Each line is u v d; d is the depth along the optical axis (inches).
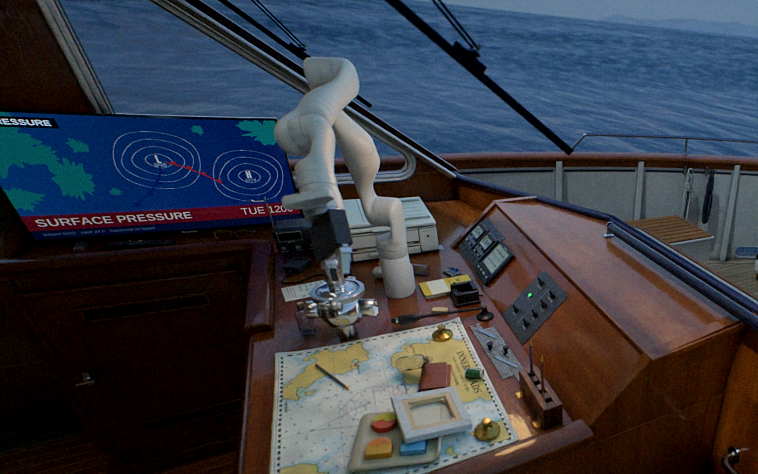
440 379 51.06
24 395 83.31
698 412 56.29
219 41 74.02
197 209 75.16
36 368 82.57
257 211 79.09
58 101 69.36
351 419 46.60
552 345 56.65
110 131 67.31
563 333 56.76
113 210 70.73
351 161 54.60
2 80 66.55
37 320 65.92
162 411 77.53
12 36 65.48
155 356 73.84
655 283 60.32
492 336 60.15
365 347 56.31
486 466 41.86
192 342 75.41
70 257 65.22
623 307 55.59
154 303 70.91
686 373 51.73
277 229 70.88
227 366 79.35
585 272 62.82
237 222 78.37
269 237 78.51
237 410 82.81
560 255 66.35
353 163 54.78
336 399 48.69
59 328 67.27
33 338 67.17
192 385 78.00
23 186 65.88
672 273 59.49
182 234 76.49
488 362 56.10
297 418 45.97
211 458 84.34
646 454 54.37
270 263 69.10
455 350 57.44
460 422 45.53
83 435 86.80
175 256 69.76
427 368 52.36
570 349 54.77
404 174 95.21
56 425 87.20
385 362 54.32
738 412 55.79
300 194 37.96
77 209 69.02
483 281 70.56
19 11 64.94
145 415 76.62
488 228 79.17
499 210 80.50
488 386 52.53
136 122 68.08
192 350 75.88
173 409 78.17
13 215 71.87
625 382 47.70
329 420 46.23
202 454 83.90
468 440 45.73
